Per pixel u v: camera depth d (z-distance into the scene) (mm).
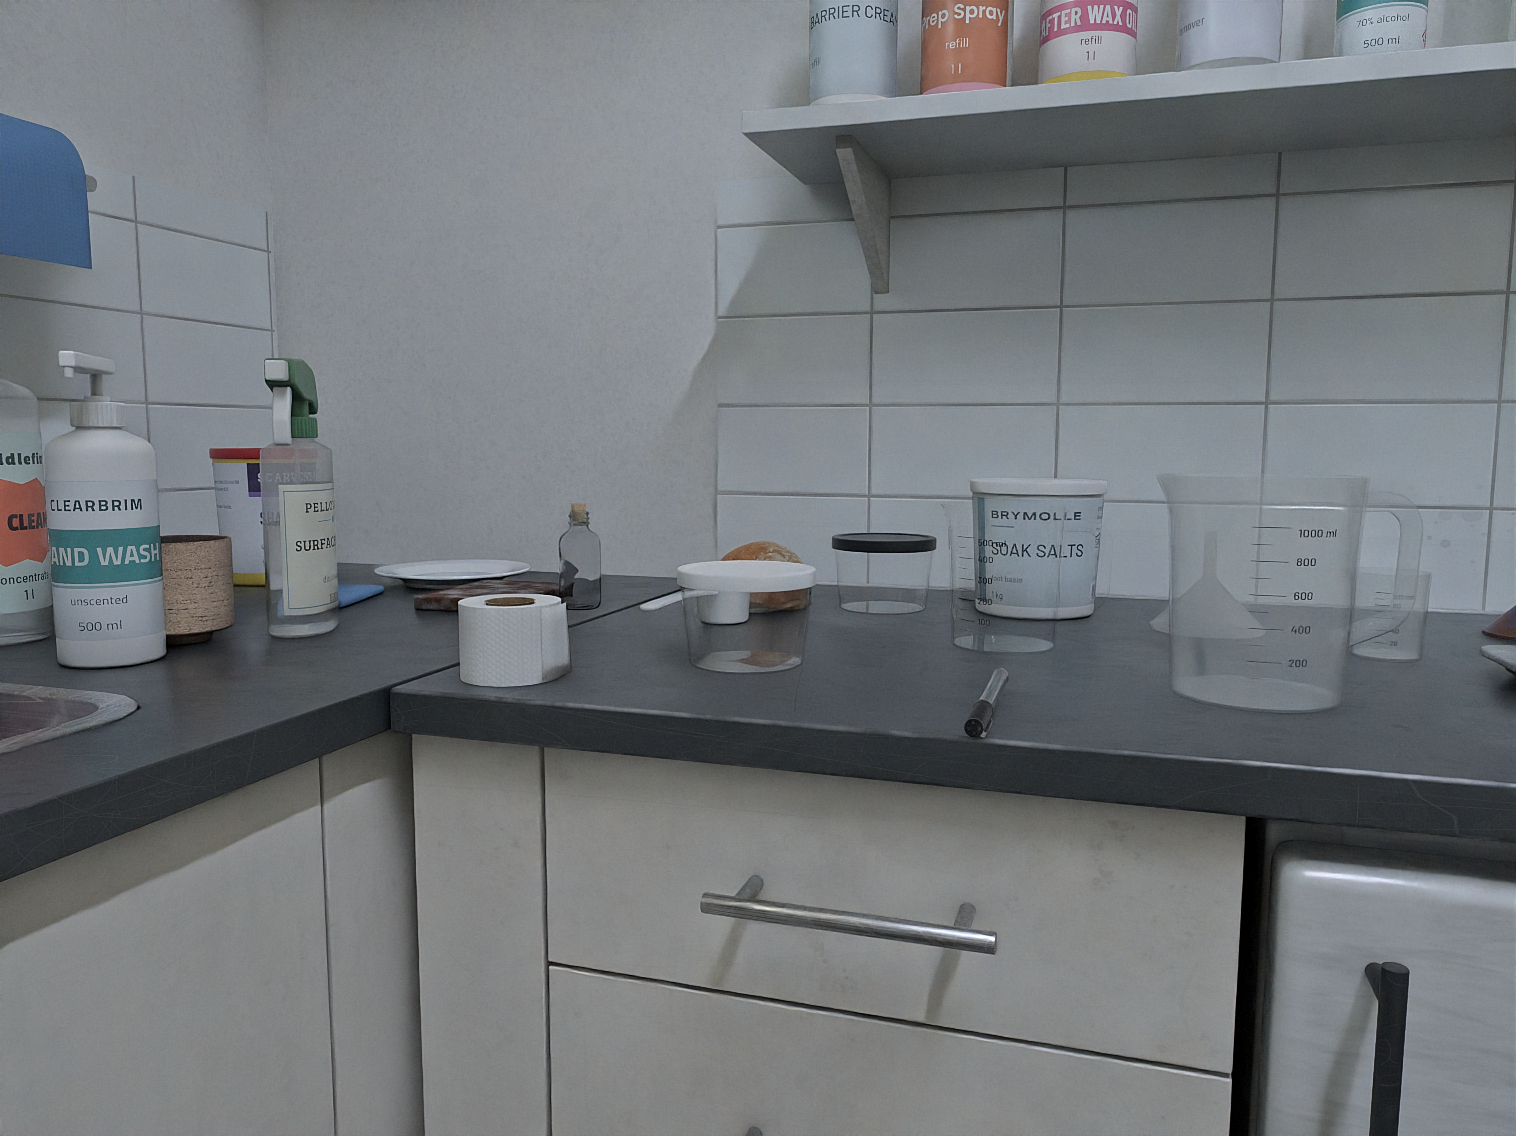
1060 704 675
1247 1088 659
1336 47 939
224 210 1340
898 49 1166
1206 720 638
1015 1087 633
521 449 1352
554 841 709
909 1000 647
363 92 1367
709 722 645
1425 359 1040
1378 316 1048
